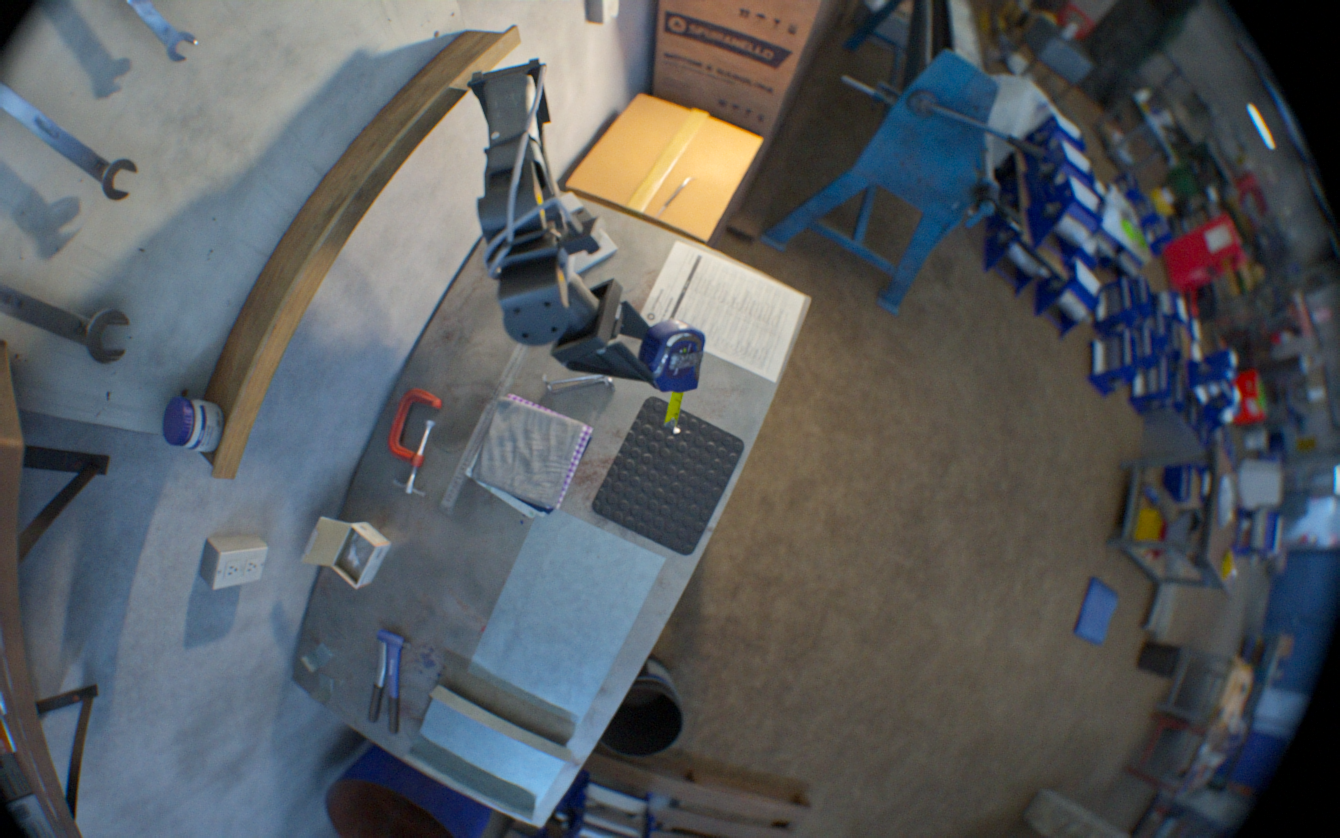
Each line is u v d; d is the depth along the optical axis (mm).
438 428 819
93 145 105
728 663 1563
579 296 463
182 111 175
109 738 196
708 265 867
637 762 1479
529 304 373
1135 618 1518
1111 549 1601
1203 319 1719
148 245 215
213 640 476
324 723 981
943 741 1476
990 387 1729
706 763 1494
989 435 1696
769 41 836
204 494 425
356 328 654
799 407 1705
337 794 983
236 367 366
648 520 795
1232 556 751
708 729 1520
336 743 1102
